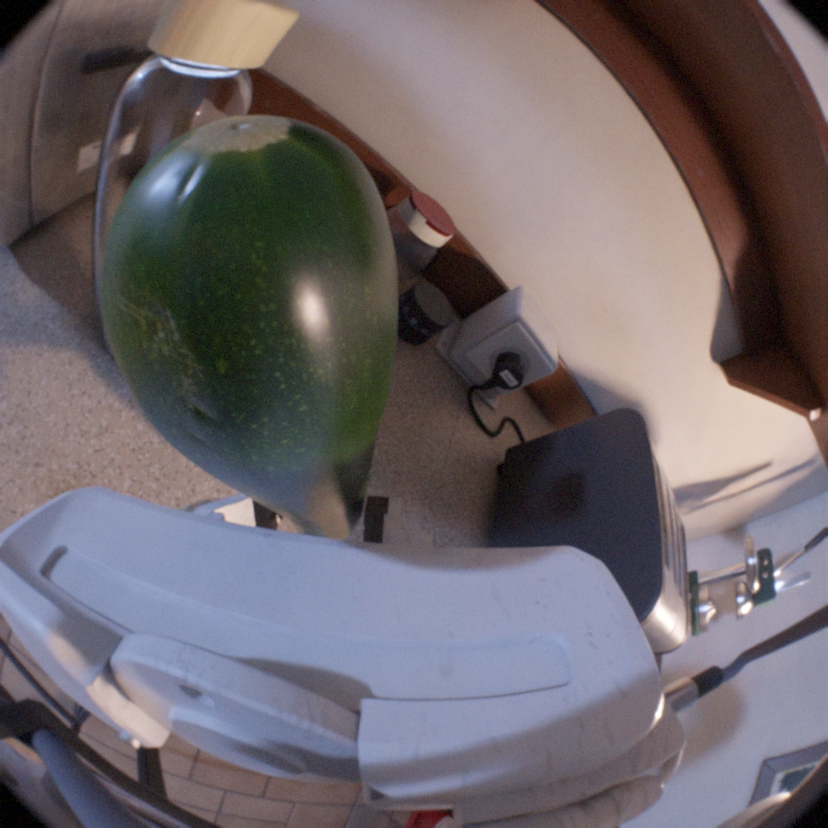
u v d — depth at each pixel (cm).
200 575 6.7
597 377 53.9
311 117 31.9
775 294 27.5
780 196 14.0
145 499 16.7
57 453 12.6
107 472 15.2
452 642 6.2
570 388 55.3
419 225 32.2
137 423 17.7
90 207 15.9
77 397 14.5
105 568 5.6
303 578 7.6
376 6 18.3
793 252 17.3
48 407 12.6
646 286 39.2
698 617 44.8
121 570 5.7
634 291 40.6
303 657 5.5
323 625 6.2
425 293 37.8
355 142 34.4
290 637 5.9
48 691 24.2
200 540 8.0
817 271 13.9
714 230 27.3
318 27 21.2
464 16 18.5
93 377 15.7
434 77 26.6
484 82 25.8
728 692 39.2
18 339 10.8
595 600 7.3
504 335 38.0
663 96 17.9
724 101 11.7
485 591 7.8
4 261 9.0
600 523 27.5
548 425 61.7
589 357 51.7
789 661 28.8
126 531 7.2
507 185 36.1
